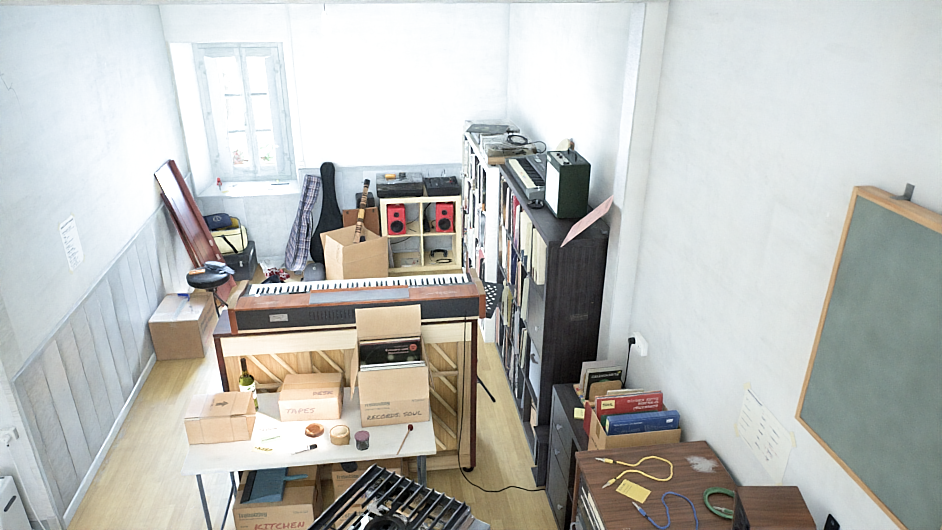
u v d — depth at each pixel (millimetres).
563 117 4597
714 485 2451
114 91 4719
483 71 6416
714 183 2564
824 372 1871
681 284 2897
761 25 2197
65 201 3901
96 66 4434
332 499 3870
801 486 2111
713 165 2564
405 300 3479
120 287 4612
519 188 4316
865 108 1748
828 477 1976
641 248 3327
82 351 3987
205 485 3968
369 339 3479
